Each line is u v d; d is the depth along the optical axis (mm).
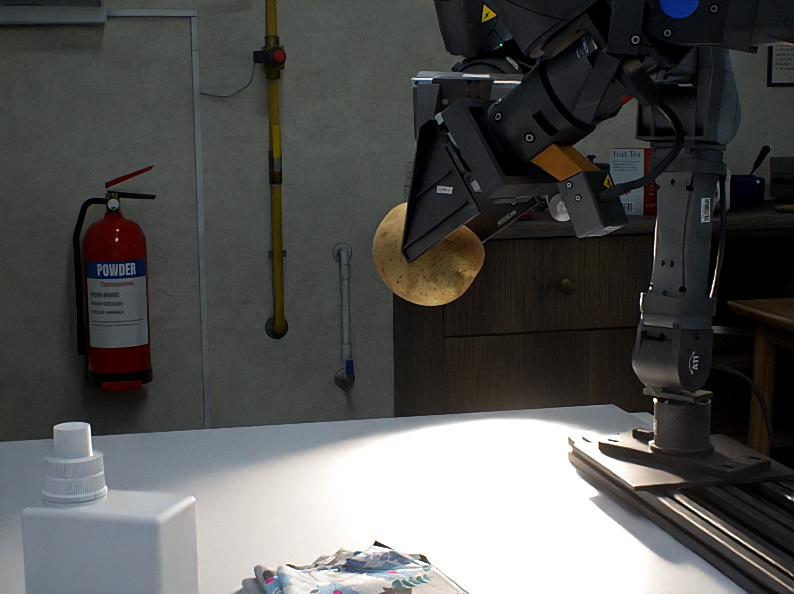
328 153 3375
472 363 2999
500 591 1203
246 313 3378
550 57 1269
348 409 3471
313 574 1174
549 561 1281
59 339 3278
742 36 886
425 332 3141
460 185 977
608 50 909
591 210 938
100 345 3148
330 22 3335
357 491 1528
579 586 1213
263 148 3336
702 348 1470
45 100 3201
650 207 3190
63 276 3262
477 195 1055
